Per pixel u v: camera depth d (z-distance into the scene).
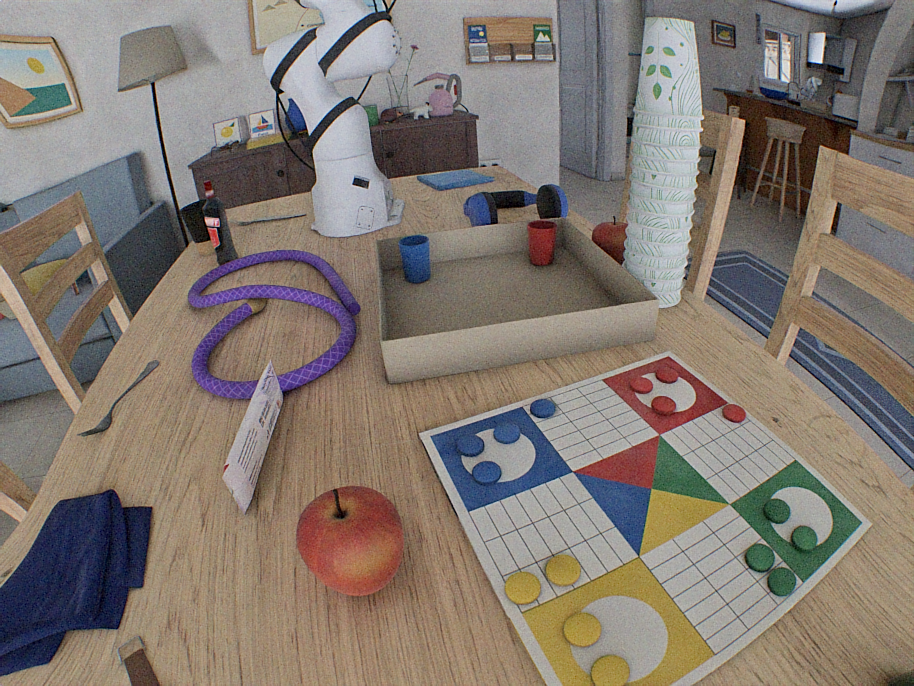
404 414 0.414
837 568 0.237
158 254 2.094
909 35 1.823
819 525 0.266
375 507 0.258
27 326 0.591
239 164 1.918
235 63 1.962
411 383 0.452
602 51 3.391
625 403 0.400
